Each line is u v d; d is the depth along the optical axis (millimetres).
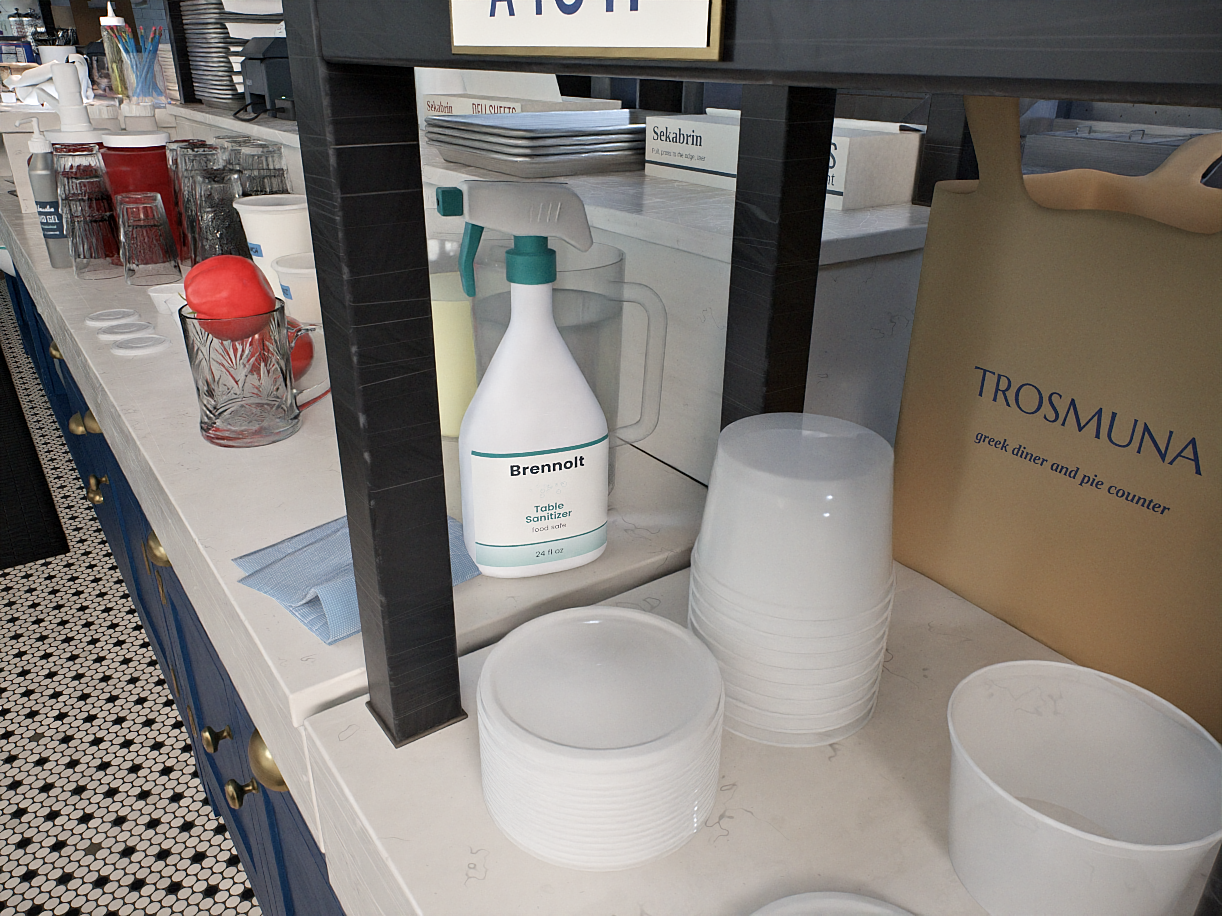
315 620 583
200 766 1606
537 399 596
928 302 591
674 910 396
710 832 435
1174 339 465
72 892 1467
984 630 590
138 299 1332
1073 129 3211
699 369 753
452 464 817
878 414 783
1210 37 110
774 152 512
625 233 767
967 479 597
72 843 1557
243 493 759
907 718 512
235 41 1808
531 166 939
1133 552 510
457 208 545
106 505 2007
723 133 880
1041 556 561
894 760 481
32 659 2020
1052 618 562
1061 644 560
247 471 799
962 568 614
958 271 568
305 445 852
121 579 2325
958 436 597
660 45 186
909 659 561
